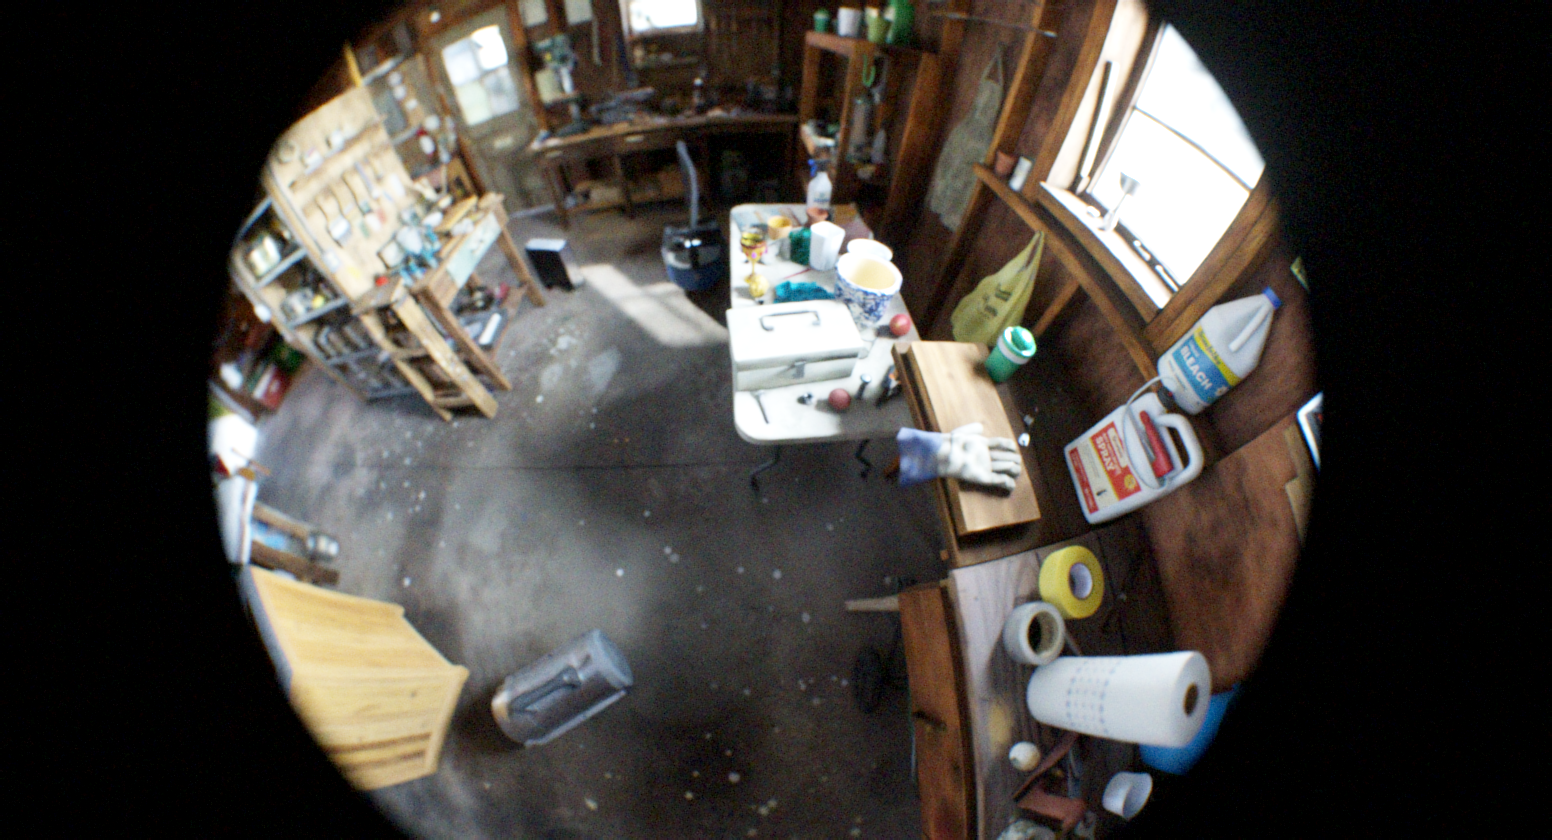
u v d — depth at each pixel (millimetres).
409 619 1101
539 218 2942
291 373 1921
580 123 2158
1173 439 520
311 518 1252
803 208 1484
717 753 983
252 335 1349
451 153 2283
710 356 1956
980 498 585
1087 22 402
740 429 885
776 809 859
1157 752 232
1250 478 280
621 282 2315
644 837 759
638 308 2167
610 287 2288
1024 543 571
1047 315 857
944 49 989
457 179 2442
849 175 1461
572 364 1923
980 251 1243
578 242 2633
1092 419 786
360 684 514
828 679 1143
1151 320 514
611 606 1269
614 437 1681
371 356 1541
